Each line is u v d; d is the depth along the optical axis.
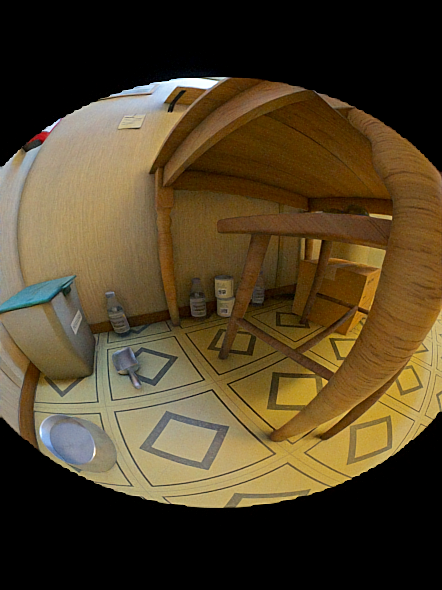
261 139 0.219
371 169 0.204
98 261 0.502
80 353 0.336
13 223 0.219
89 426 0.156
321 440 0.157
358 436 0.122
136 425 0.222
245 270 0.337
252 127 0.165
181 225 0.596
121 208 0.463
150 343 0.552
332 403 0.089
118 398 0.295
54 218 0.344
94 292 0.533
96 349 0.482
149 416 0.258
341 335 0.549
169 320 0.722
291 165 0.359
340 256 0.925
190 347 0.540
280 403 0.299
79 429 0.145
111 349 0.495
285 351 0.274
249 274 0.334
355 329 0.574
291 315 0.747
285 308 0.823
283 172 0.435
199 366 0.449
